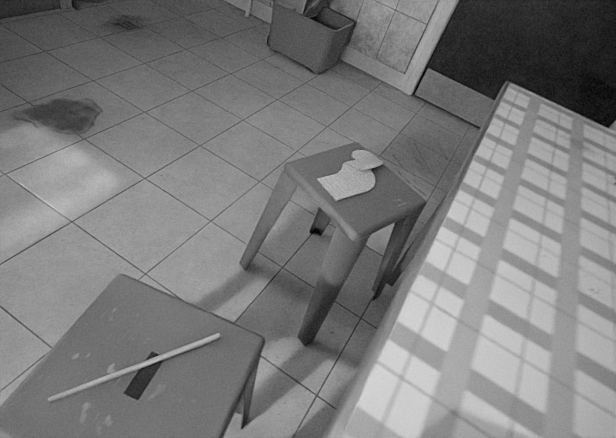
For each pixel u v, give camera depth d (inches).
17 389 21.34
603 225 24.55
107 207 53.03
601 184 28.25
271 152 70.18
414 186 74.05
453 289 17.70
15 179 52.37
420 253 18.74
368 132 83.16
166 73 79.09
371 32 97.41
